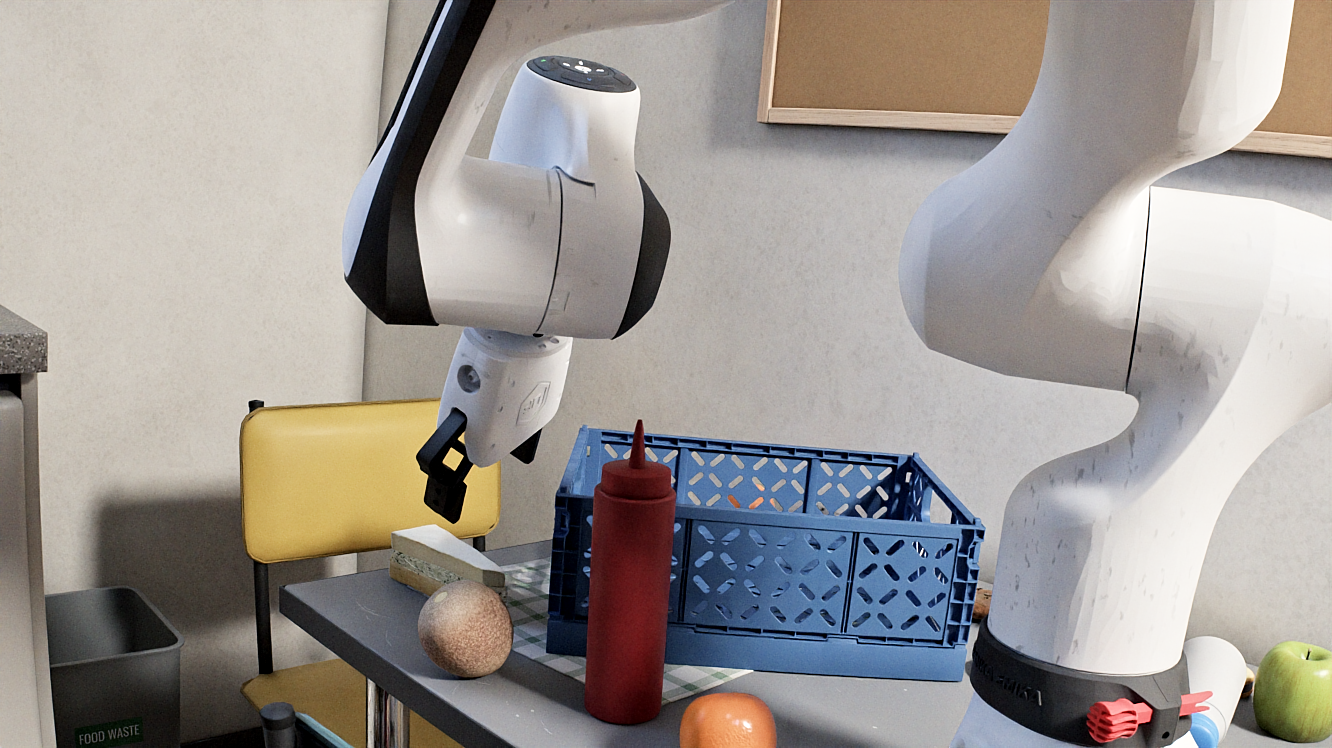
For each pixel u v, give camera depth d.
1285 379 0.520
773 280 1.350
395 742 0.963
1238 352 0.519
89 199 1.627
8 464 1.042
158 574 1.802
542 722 0.763
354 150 1.945
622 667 0.762
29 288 1.582
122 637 1.688
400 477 1.448
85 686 1.416
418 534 0.996
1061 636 0.565
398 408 1.459
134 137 1.662
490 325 0.641
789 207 1.328
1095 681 0.555
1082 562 0.557
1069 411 1.090
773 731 0.686
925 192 1.197
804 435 1.326
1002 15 1.106
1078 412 1.084
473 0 0.507
